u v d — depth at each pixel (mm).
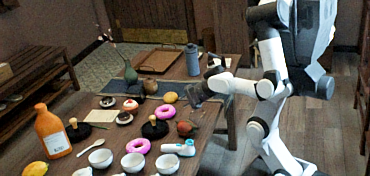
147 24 4320
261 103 1859
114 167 1481
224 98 1933
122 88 2028
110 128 1709
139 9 4225
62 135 1501
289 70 1649
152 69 2211
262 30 1362
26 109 3011
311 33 1461
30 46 3285
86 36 4151
